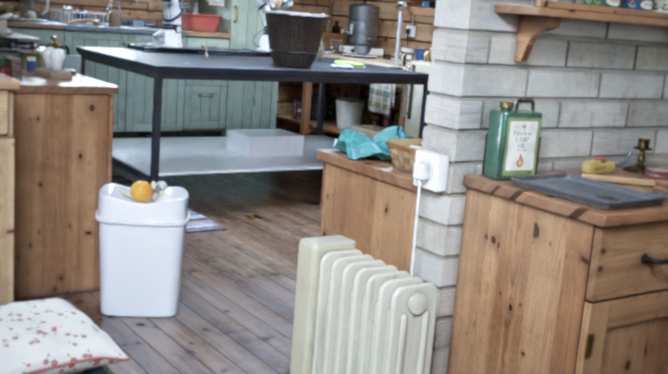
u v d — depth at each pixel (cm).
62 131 332.0
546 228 189.9
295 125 793.9
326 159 250.0
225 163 518.1
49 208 335.3
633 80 235.6
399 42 581.2
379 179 230.4
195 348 302.6
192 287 365.8
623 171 232.0
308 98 718.3
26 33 593.0
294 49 511.2
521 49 207.6
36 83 327.5
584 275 182.1
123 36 630.2
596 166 223.6
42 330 177.6
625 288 186.4
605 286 182.5
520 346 197.8
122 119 642.3
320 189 582.0
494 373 204.9
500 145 203.0
